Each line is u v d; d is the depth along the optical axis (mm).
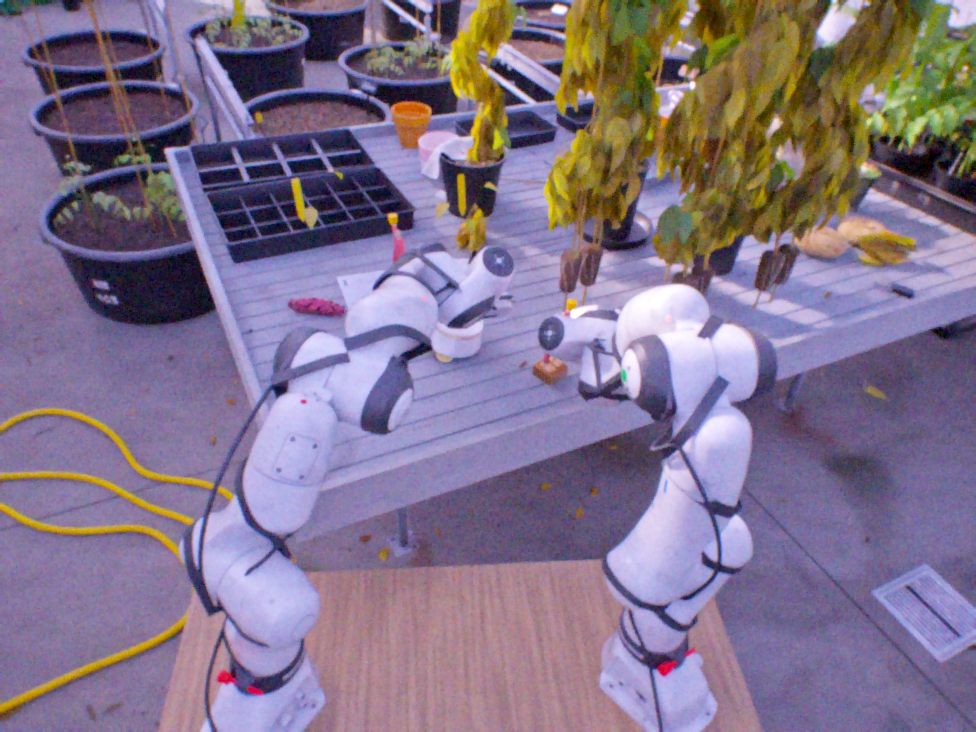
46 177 3917
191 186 2332
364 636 1369
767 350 989
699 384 967
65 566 2093
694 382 965
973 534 2376
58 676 1848
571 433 1594
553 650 1369
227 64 4679
